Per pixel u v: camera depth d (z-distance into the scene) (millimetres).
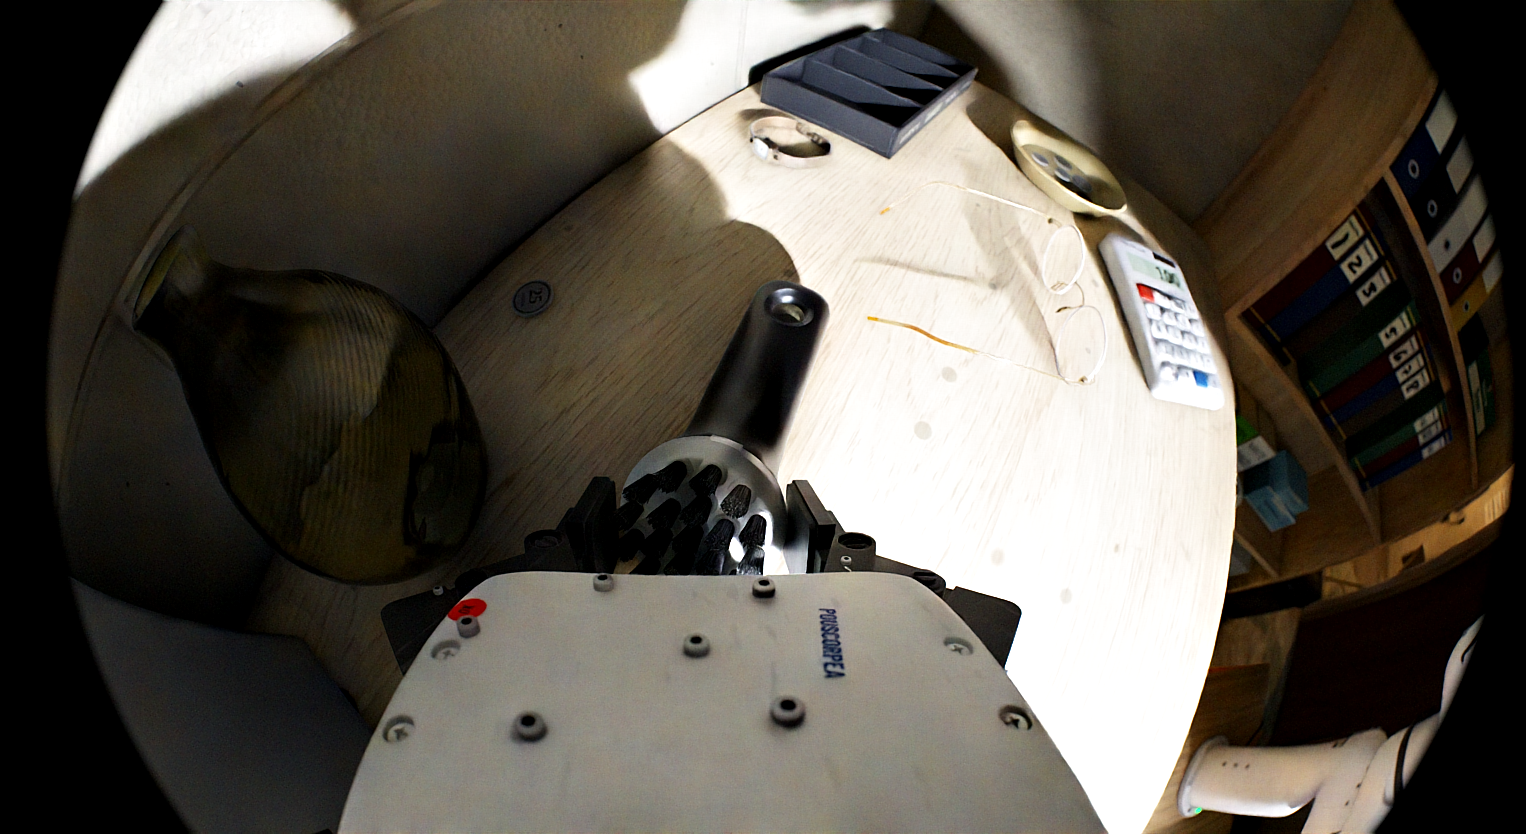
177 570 61
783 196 271
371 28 79
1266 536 688
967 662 60
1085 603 183
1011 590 183
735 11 256
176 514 64
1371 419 298
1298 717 665
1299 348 373
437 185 161
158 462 53
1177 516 211
